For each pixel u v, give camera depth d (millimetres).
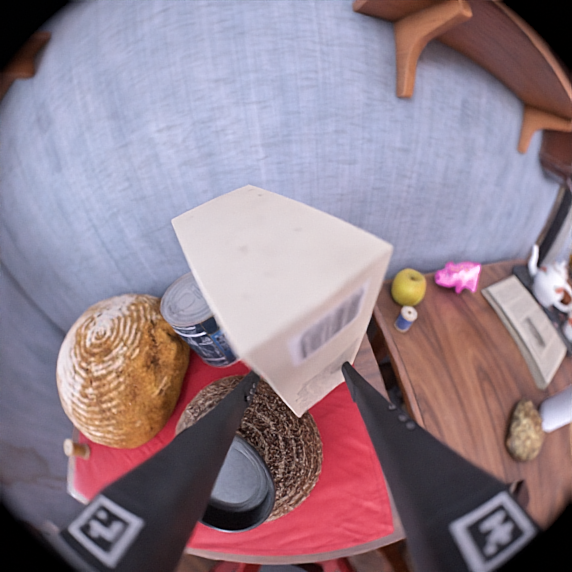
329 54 135
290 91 175
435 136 210
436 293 359
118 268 336
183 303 209
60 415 341
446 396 215
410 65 116
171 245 322
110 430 123
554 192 214
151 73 119
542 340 190
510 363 209
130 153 194
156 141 194
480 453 131
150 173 225
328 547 85
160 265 350
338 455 171
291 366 64
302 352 62
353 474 152
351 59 138
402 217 328
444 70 118
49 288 328
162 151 207
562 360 141
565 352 142
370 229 344
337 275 53
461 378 227
